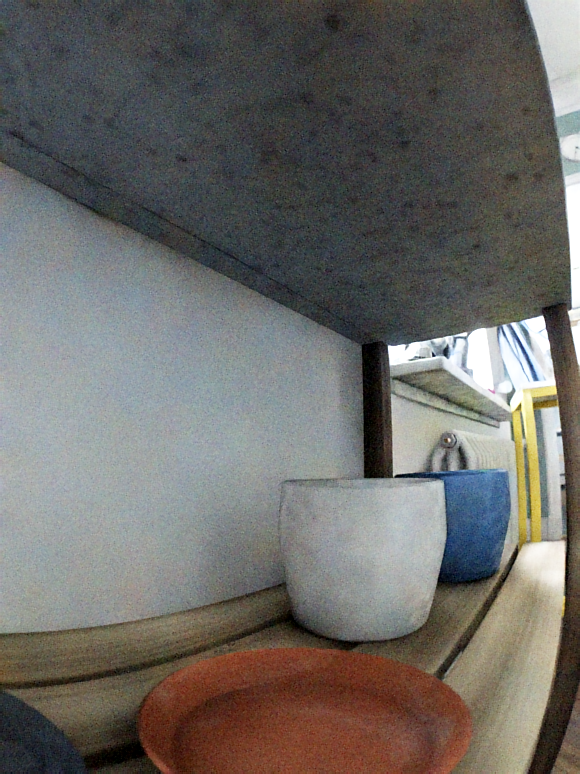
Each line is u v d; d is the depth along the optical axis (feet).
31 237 1.044
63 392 1.036
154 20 0.607
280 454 1.729
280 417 1.788
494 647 0.630
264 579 1.457
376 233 1.288
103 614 0.915
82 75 0.709
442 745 0.307
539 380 6.357
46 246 1.080
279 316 1.951
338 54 0.682
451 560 1.166
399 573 0.785
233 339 1.660
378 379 2.322
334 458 2.065
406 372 2.714
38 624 0.757
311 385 2.041
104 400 1.137
